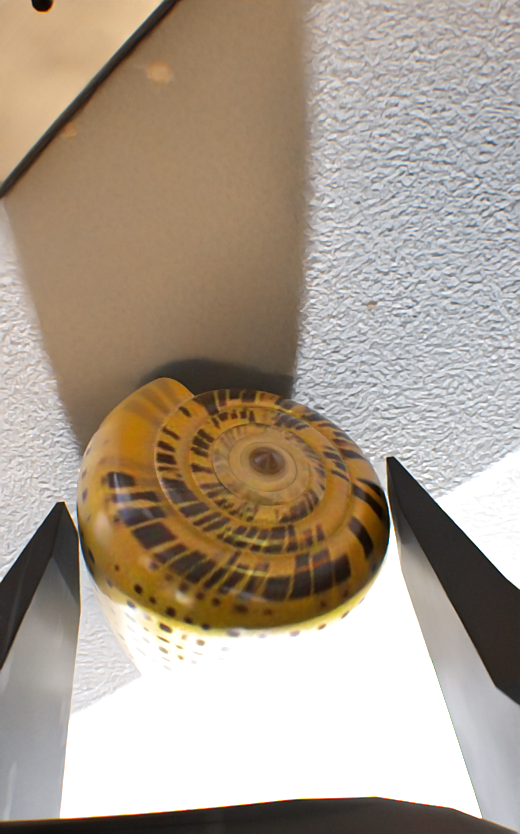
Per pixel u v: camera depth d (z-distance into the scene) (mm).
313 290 164
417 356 170
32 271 166
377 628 209
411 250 159
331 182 153
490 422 176
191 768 242
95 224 161
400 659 214
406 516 141
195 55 144
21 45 138
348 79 144
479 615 120
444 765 333
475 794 135
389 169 151
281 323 168
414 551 140
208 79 146
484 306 163
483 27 137
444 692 142
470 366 170
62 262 165
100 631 214
